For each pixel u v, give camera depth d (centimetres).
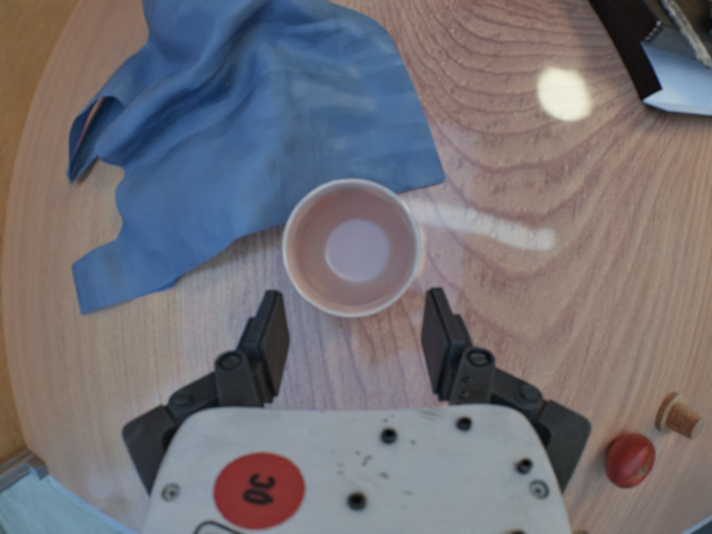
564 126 23.6
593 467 25.5
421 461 6.5
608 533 26.1
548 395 25.2
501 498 5.4
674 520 25.7
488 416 7.7
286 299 25.6
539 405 9.2
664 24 13.9
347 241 24.6
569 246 24.3
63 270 26.7
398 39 23.8
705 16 13.2
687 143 22.5
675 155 22.8
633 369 24.7
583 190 23.9
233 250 25.6
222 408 8.1
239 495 5.6
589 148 23.6
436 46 23.6
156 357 26.6
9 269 27.4
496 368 10.9
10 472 22.6
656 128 22.8
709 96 21.2
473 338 25.2
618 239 24.0
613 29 20.8
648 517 25.8
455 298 25.1
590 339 24.7
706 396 24.3
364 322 25.5
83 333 27.0
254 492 5.7
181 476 6.0
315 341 25.8
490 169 24.3
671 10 13.1
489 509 5.2
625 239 23.9
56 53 25.0
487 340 25.2
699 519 25.5
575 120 23.5
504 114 23.8
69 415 28.1
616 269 24.2
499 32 23.2
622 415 25.0
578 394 25.1
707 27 13.2
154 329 26.4
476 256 24.8
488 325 25.1
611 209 23.8
